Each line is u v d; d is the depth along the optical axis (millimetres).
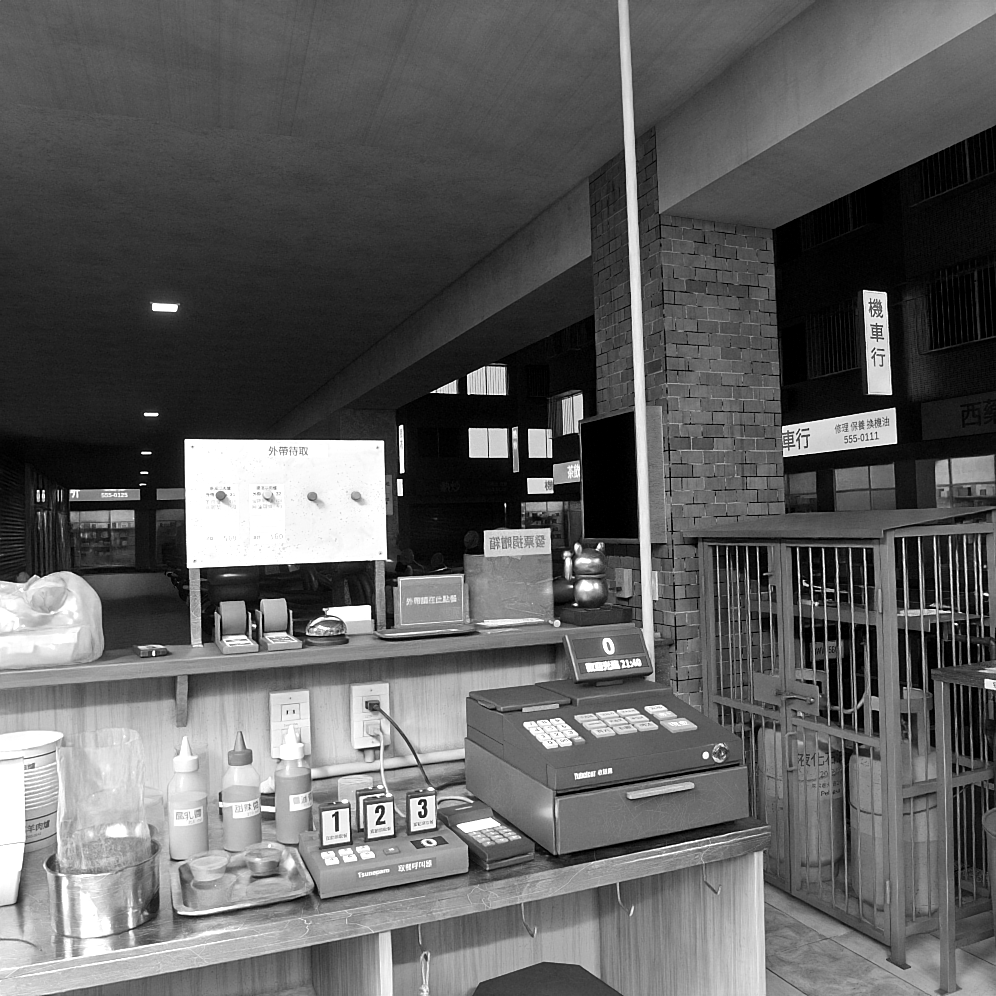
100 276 5449
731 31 2895
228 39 2851
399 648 1661
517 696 1617
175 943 1091
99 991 1571
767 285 3778
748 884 1475
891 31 2448
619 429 3674
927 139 2895
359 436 9172
